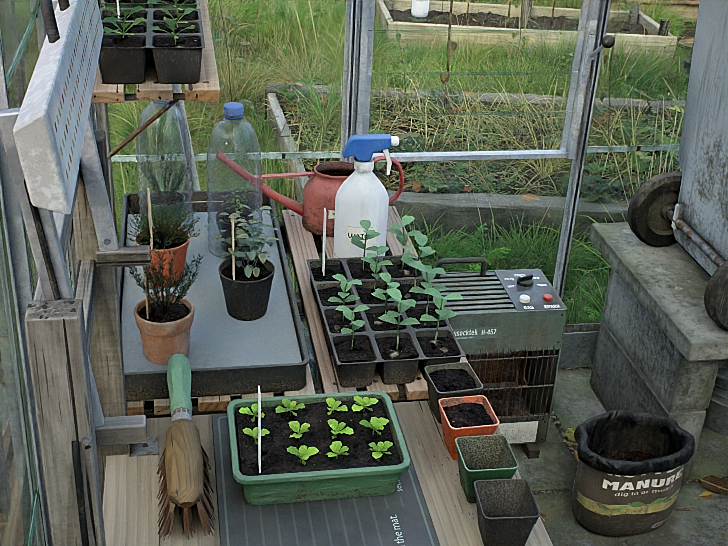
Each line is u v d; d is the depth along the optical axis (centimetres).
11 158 79.4
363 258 171.0
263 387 153.0
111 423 93.3
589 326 296.7
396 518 130.4
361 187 182.4
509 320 244.8
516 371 269.6
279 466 131.0
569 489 253.9
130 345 156.3
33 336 83.3
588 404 286.2
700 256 246.1
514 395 282.2
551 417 280.2
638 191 256.8
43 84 77.5
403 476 137.8
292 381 153.4
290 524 128.5
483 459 137.7
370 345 159.1
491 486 128.9
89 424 88.4
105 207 120.2
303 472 129.0
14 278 126.2
